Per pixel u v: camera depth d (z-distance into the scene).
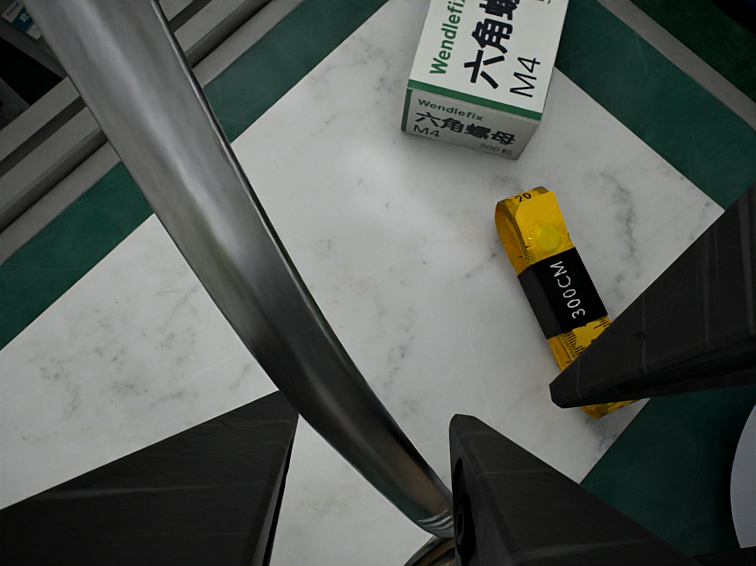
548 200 0.238
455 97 0.233
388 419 0.082
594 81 0.280
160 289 0.252
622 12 0.288
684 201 0.269
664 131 0.276
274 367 0.077
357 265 0.257
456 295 0.256
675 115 0.278
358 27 0.281
